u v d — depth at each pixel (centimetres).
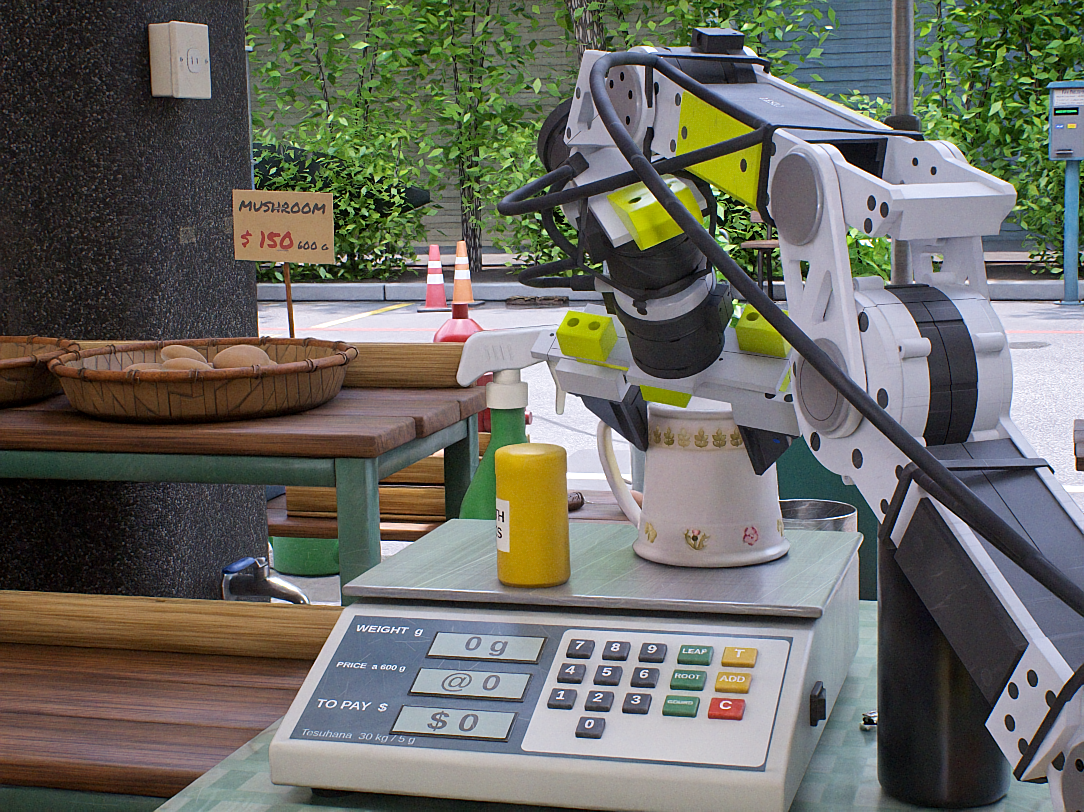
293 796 106.6
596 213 102.6
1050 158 1213.9
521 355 145.0
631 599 110.6
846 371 80.1
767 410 109.9
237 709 150.7
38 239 208.3
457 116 1483.8
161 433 168.1
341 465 163.8
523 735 102.2
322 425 168.4
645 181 70.8
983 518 66.1
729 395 110.2
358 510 163.9
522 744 101.6
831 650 114.6
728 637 107.3
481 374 145.1
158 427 169.7
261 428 167.5
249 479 166.7
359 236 1447.8
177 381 168.2
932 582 75.9
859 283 81.2
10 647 171.3
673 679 104.1
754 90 94.8
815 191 80.9
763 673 104.1
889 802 103.2
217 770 111.4
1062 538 75.9
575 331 111.9
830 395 81.0
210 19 221.3
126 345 192.4
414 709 105.2
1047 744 69.4
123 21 204.5
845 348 80.2
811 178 81.1
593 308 115.8
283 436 164.7
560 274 1437.7
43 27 204.4
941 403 79.5
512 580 113.8
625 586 113.6
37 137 206.5
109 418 173.7
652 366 110.0
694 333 107.8
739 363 109.9
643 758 99.3
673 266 103.7
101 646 170.0
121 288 207.8
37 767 139.1
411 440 172.0
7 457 173.4
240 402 170.7
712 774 97.6
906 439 66.1
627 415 117.2
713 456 117.5
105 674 161.6
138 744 142.2
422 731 103.5
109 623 169.4
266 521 239.4
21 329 210.6
